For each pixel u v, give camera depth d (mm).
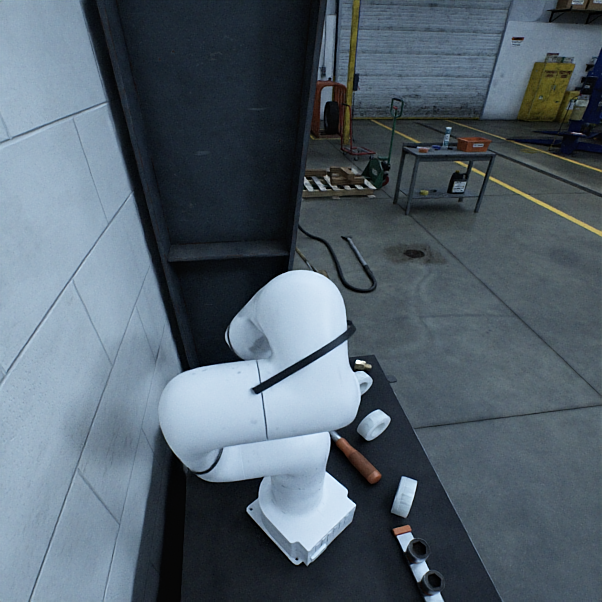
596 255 3589
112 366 654
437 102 10672
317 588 560
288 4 734
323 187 4878
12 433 373
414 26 9408
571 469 1720
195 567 582
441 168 6240
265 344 436
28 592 369
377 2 8990
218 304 1191
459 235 3942
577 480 1675
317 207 4601
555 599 1298
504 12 9441
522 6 9576
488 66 10224
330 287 334
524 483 1665
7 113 408
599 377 2219
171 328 1150
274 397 307
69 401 493
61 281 502
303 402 310
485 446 1827
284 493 539
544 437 1869
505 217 4398
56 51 534
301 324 315
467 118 11056
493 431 1901
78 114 596
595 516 1539
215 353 1327
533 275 3247
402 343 2479
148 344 888
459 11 9319
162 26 730
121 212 773
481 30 9645
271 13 740
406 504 614
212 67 786
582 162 6806
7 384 373
